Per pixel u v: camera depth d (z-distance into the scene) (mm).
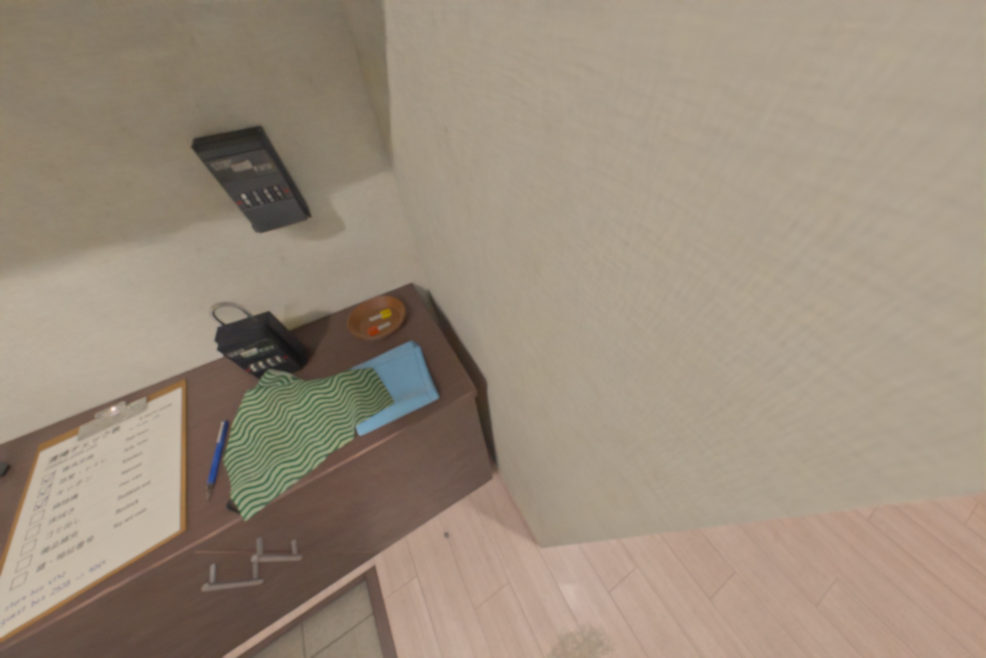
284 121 420
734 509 149
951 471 76
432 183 359
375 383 537
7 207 348
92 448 490
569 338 223
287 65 386
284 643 995
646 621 961
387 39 288
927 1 53
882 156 65
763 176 84
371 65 373
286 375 553
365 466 524
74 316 446
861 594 979
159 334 522
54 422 531
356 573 1073
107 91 330
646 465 204
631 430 202
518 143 176
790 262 87
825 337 87
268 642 969
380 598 1026
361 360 584
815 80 68
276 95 399
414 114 311
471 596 1019
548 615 981
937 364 70
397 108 354
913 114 59
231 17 339
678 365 141
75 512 429
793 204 81
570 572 1048
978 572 1000
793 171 78
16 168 333
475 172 243
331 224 546
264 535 504
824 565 1030
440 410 511
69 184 360
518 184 195
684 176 102
